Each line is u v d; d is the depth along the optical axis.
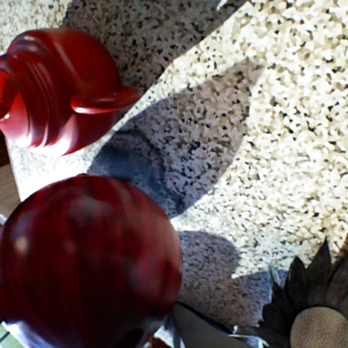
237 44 0.117
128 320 0.070
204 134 0.148
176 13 0.125
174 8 0.124
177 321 0.067
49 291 0.063
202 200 0.169
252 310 0.191
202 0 0.116
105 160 0.200
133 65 0.151
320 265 0.138
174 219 0.190
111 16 0.143
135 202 0.087
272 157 0.133
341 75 0.100
